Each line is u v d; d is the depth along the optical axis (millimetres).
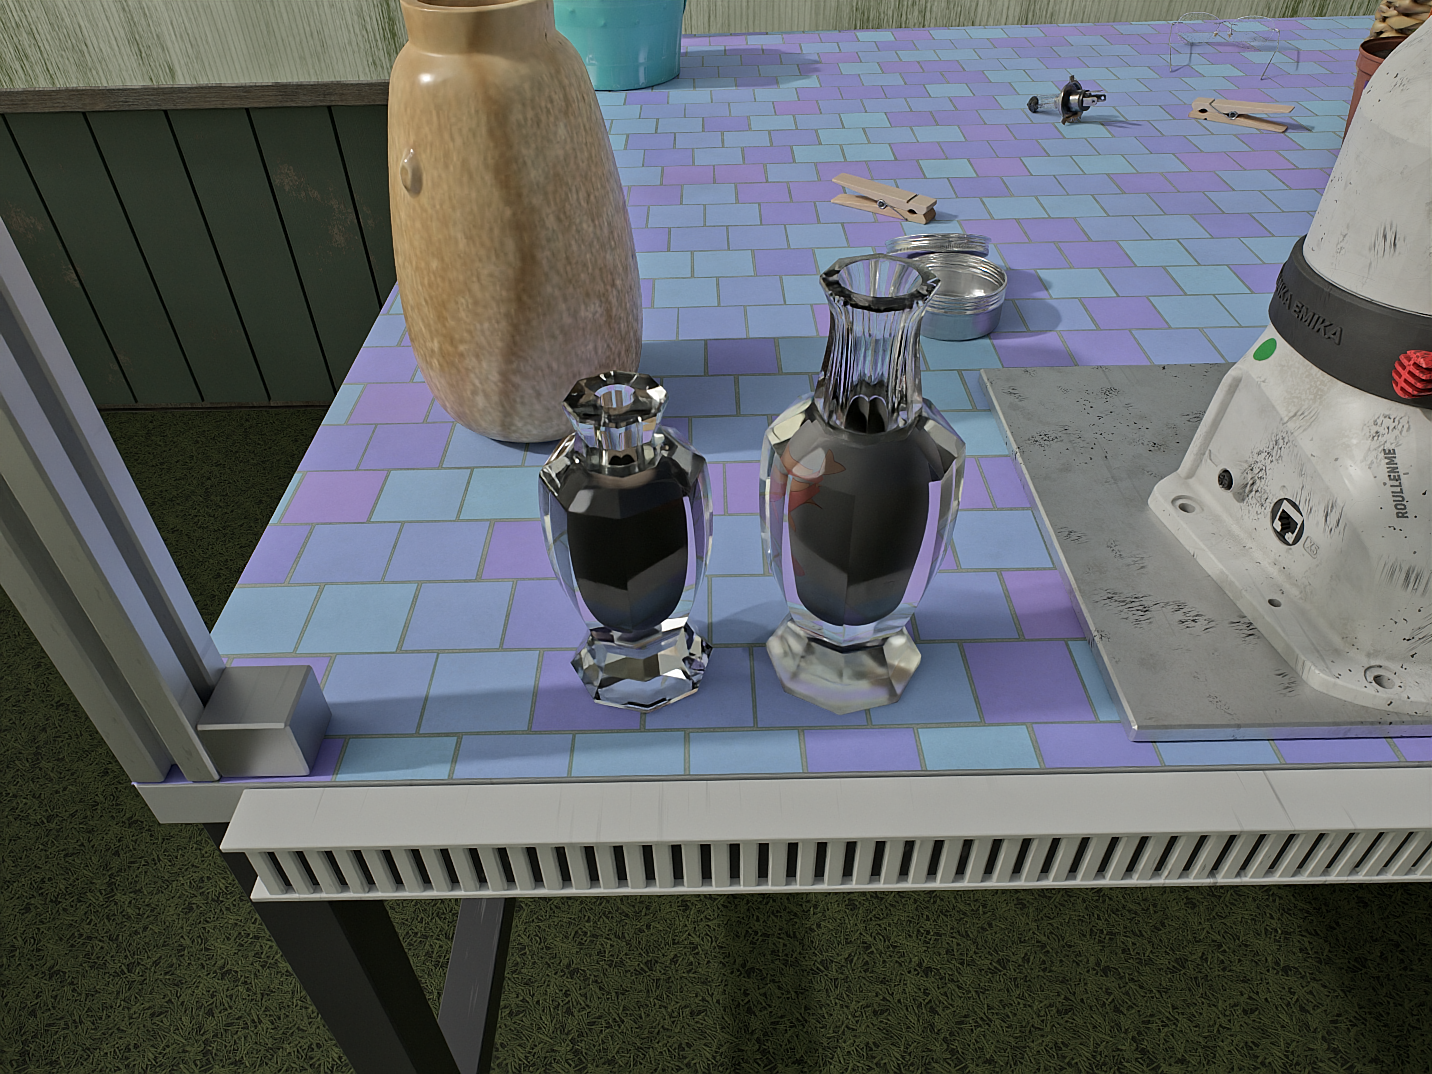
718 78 1249
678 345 726
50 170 1723
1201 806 417
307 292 1869
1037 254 830
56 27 1567
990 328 724
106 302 1886
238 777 437
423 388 688
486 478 605
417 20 491
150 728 425
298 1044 1058
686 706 462
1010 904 1162
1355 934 1124
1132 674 456
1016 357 701
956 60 1286
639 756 441
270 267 1837
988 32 1391
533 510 579
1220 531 518
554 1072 1030
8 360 310
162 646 392
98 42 1581
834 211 911
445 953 1133
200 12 1552
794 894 1178
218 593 1612
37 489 329
